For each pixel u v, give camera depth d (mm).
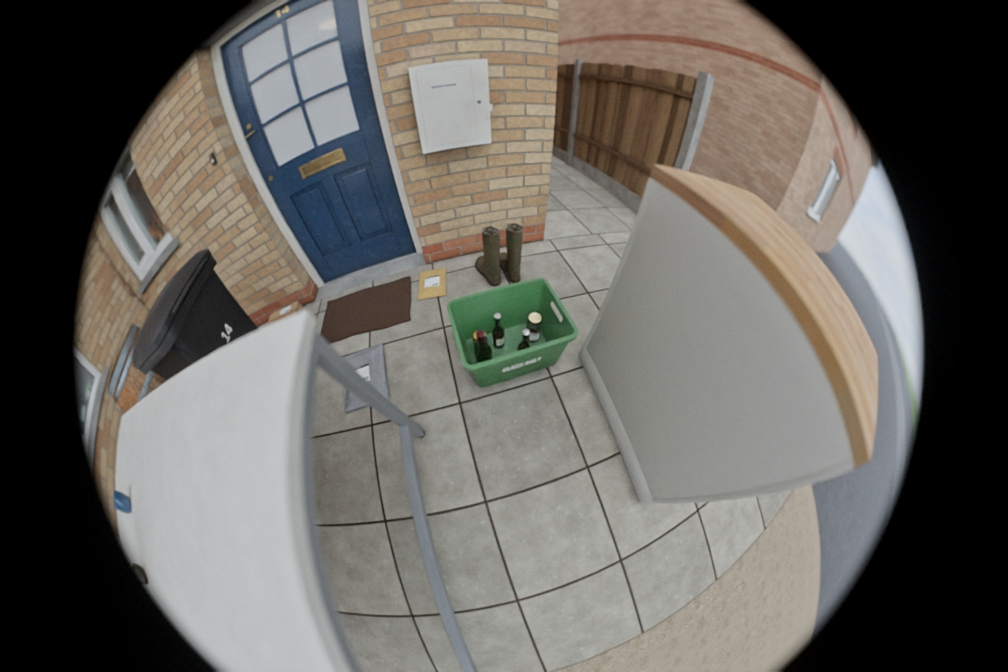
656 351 634
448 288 1488
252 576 127
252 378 290
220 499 176
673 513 774
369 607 592
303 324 346
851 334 149
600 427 1017
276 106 511
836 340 145
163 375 353
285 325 346
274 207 963
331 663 84
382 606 605
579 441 992
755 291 289
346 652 122
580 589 656
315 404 1100
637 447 815
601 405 1066
